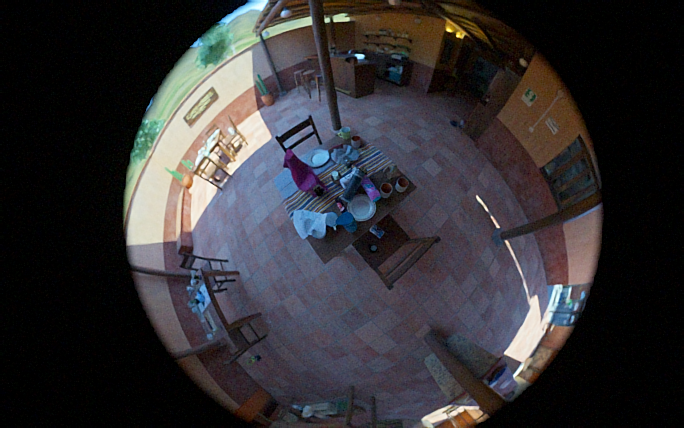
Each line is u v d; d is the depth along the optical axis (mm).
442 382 491
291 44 1433
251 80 1735
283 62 1892
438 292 1386
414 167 1894
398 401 689
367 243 1143
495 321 1098
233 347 904
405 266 726
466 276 1417
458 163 1944
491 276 1376
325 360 1091
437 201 1738
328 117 2288
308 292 1411
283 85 2642
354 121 2220
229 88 1392
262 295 1360
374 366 1064
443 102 2635
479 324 1143
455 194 1768
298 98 2699
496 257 1455
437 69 1919
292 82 2748
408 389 821
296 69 2389
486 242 1541
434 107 2488
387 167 960
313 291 1417
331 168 1018
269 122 2407
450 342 1035
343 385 908
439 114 2391
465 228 1615
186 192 1677
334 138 1121
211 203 1797
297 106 2535
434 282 1426
